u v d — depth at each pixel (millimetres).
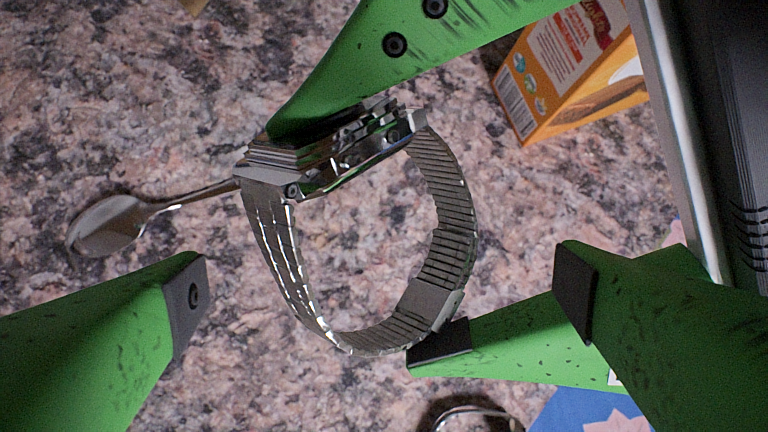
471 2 93
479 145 414
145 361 75
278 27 416
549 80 351
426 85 421
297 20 420
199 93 394
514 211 404
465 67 429
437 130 412
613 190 420
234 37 409
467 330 140
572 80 328
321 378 357
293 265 110
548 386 375
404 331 141
